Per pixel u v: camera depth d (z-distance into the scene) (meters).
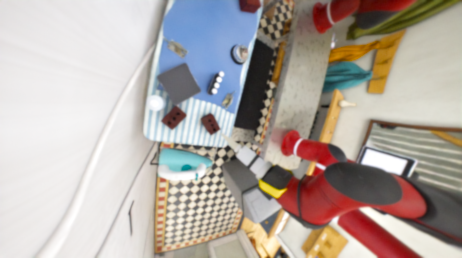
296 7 0.571
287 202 0.243
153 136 0.395
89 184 0.149
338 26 1.074
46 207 0.101
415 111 0.601
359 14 0.396
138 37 0.249
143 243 0.682
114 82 0.200
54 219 0.109
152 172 0.930
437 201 0.119
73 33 0.099
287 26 1.432
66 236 0.115
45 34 0.082
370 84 0.818
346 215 0.335
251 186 1.144
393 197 0.125
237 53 0.415
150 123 0.380
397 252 0.223
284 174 0.272
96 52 0.134
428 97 0.572
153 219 1.281
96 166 0.165
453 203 0.119
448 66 0.548
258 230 2.672
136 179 0.429
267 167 0.294
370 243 0.256
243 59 0.432
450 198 0.123
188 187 1.469
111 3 0.135
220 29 0.398
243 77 0.494
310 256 0.952
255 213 0.974
